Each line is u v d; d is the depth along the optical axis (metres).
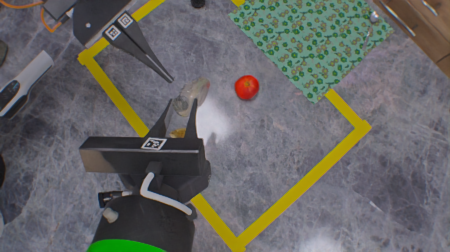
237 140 0.845
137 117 0.859
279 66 0.885
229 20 0.914
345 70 0.882
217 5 0.924
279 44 0.898
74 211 0.810
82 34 0.447
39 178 0.827
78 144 0.845
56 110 0.864
